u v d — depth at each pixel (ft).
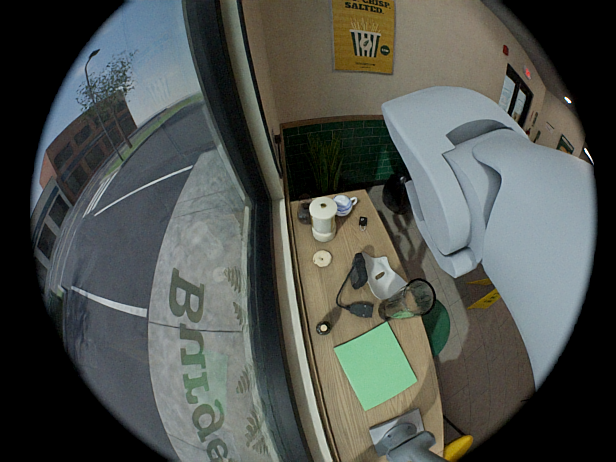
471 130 0.204
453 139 0.226
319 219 1.605
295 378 1.012
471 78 2.979
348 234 1.987
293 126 4.243
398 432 0.485
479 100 0.181
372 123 4.526
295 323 1.335
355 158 5.495
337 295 1.434
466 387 1.703
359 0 1.638
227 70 0.875
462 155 0.175
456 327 3.107
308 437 0.587
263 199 2.014
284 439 0.504
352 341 1.246
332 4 1.770
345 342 1.271
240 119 1.227
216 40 0.652
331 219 1.655
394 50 2.733
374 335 1.255
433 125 0.223
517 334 1.881
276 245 1.849
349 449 0.470
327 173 4.485
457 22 1.402
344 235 1.982
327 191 4.786
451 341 2.895
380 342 1.204
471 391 1.502
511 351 1.609
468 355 2.408
